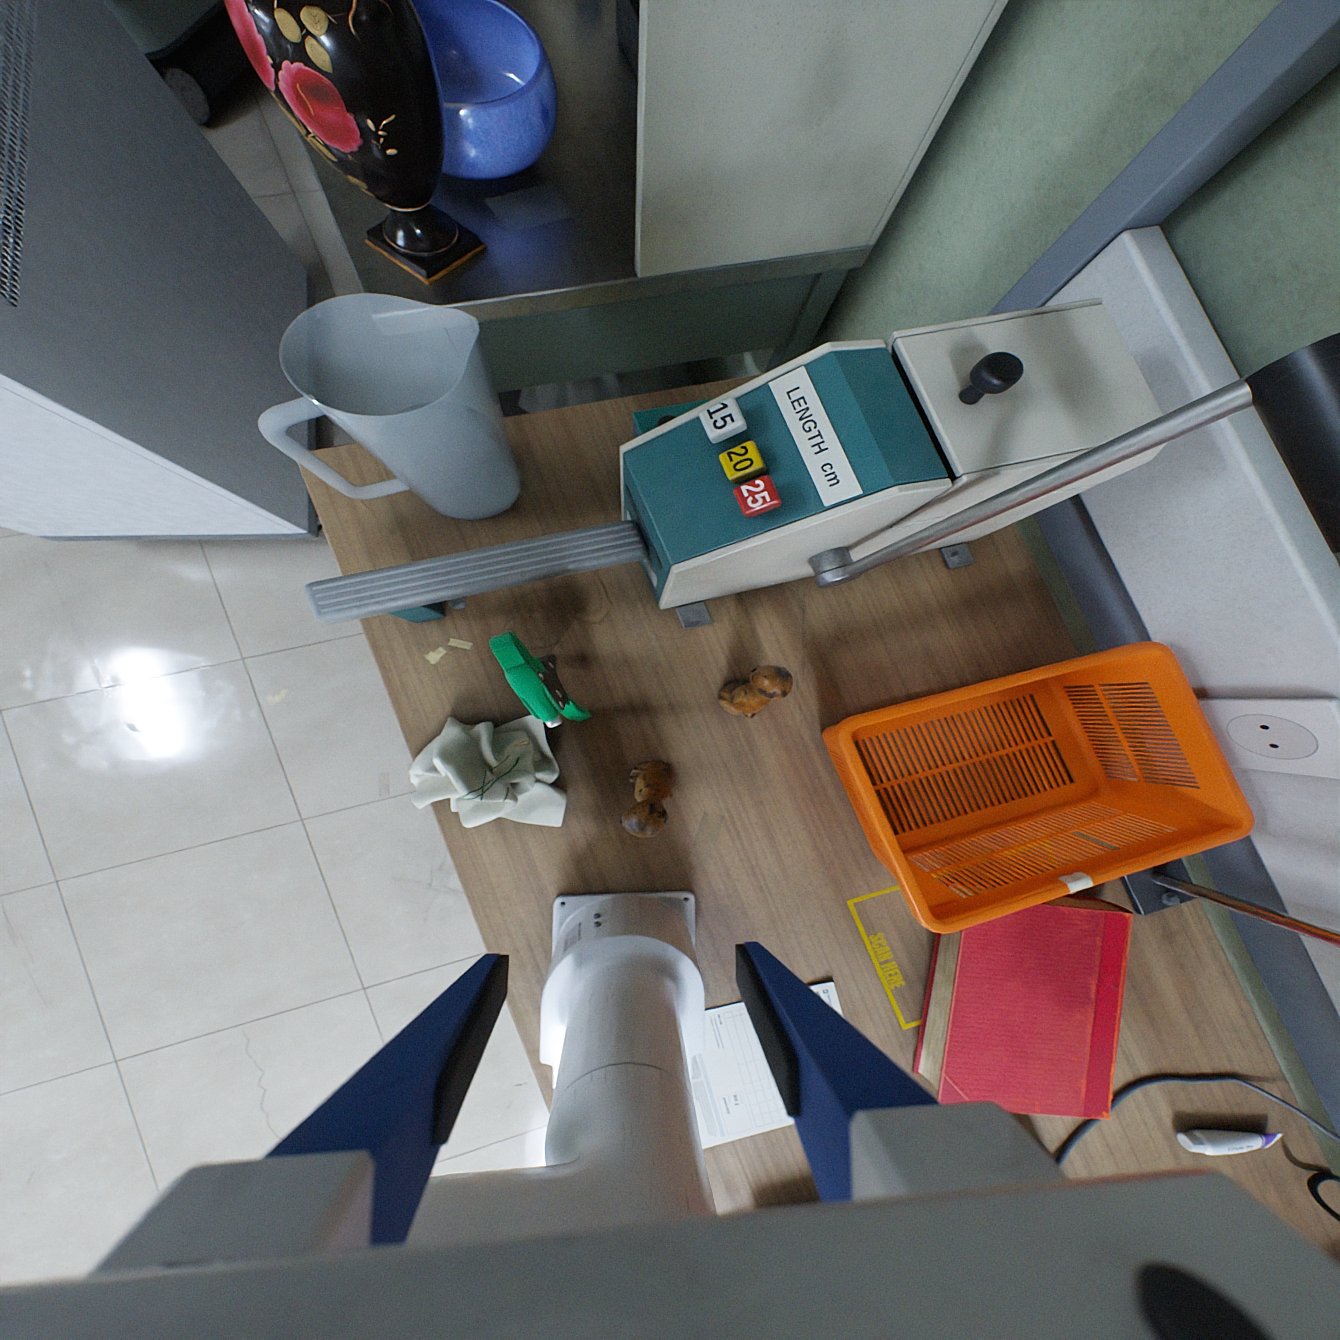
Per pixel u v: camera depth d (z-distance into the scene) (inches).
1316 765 13.53
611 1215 6.79
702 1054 16.08
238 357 37.59
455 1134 45.05
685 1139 8.25
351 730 48.03
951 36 14.79
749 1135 15.95
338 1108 2.13
